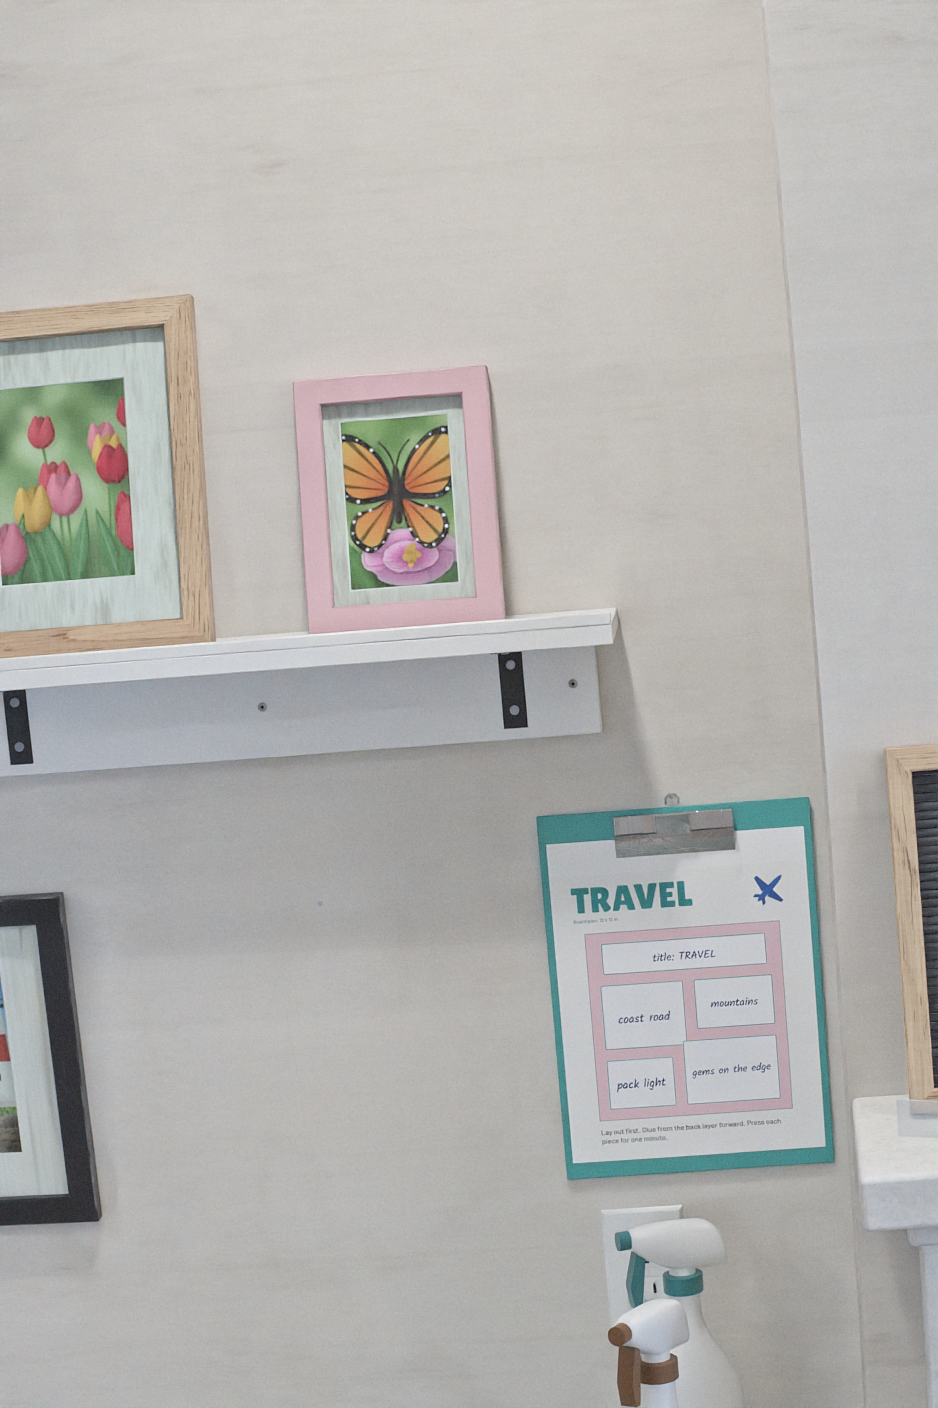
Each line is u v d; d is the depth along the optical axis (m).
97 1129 2.882
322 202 2.753
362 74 2.735
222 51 2.741
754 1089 2.823
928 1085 2.373
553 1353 2.877
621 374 2.753
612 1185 2.851
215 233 2.763
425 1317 2.882
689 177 2.726
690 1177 2.845
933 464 2.386
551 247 2.743
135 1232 2.892
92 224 2.771
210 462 2.791
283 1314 2.892
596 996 2.823
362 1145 2.864
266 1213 2.880
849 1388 2.861
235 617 2.808
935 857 2.394
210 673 2.700
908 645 2.405
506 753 2.806
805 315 2.378
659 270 2.739
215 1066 2.865
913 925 2.383
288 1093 2.863
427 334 2.761
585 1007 2.825
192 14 2.739
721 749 2.791
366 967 2.842
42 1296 2.908
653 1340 2.524
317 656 2.691
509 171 2.737
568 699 2.770
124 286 2.776
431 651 2.683
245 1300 2.893
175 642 2.747
